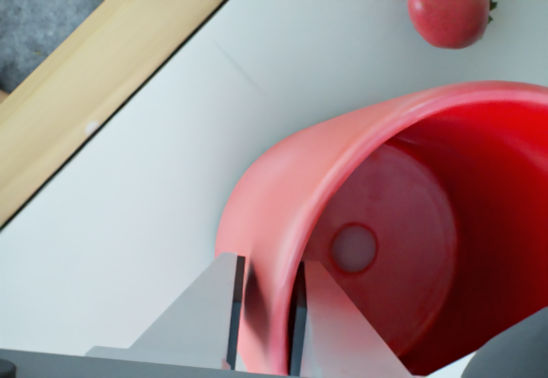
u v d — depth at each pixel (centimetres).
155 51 31.7
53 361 16.8
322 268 25.7
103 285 32.1
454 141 30.7
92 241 31.9
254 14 32.5
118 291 32.3
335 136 25.4
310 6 33.0
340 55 33.4
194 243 32.8
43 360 16.8
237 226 29.0
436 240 34.2
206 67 32.2
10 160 30.8
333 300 23.5
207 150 32.6
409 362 34.0
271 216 25.6
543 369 6.8
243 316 26.5
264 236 25.5
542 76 35.6
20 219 31.2
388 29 33.8
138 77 31.6
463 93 24.0
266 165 30.0
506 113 26.2
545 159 28.4
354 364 20.0
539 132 27.1
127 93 31.6
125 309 32.4
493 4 33.0
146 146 32.0
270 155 30.8
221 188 32.8
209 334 20.8
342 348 20.8
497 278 33.0
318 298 23.5
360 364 20.1
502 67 35.1
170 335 20.5
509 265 32.5
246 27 32.4
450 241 34.4
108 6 33.2
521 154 29.0
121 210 32.0
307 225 23.3
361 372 18.9
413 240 33.9
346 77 33.6
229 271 24.7
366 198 33.3
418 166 33.6
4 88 113.5
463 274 34.2
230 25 32.3
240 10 32.3
